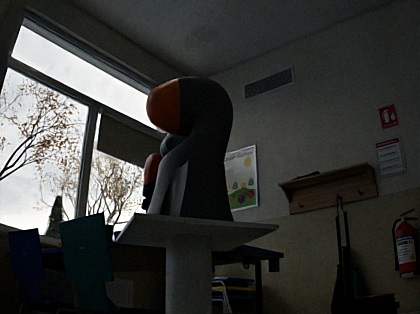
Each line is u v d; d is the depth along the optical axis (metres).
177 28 4.018
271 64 4.307
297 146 3.757
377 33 3.664
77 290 1.610
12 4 2.986
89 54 3.730
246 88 4.379
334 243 3.205
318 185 3.466
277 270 1.880
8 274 2.381
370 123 3.400
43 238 2.791
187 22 3.942
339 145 3.505
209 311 0.896
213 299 3.063
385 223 3.015
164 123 1.097
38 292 1.839
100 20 3.841
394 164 3.142
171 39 4.172
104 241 1.507
